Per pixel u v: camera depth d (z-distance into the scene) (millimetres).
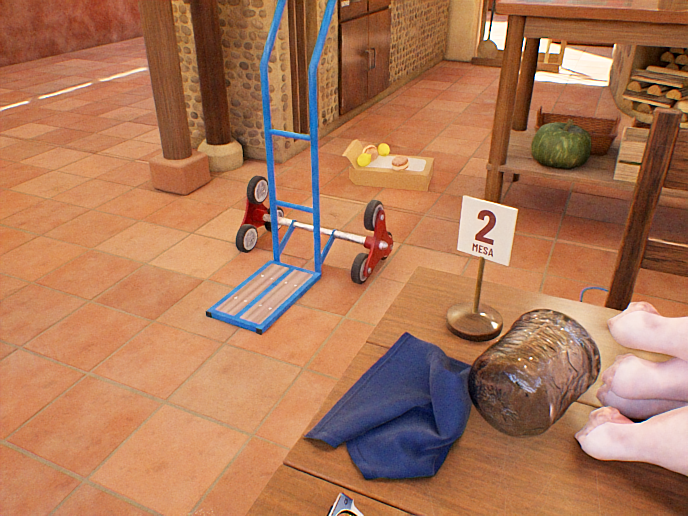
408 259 2238
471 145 3397
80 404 1562
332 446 468
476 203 556
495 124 2323
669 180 832
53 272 2157
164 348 1769
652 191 841
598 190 2820
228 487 1330
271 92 2934
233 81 3000
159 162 2729
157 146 3390
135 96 4385
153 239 2385
